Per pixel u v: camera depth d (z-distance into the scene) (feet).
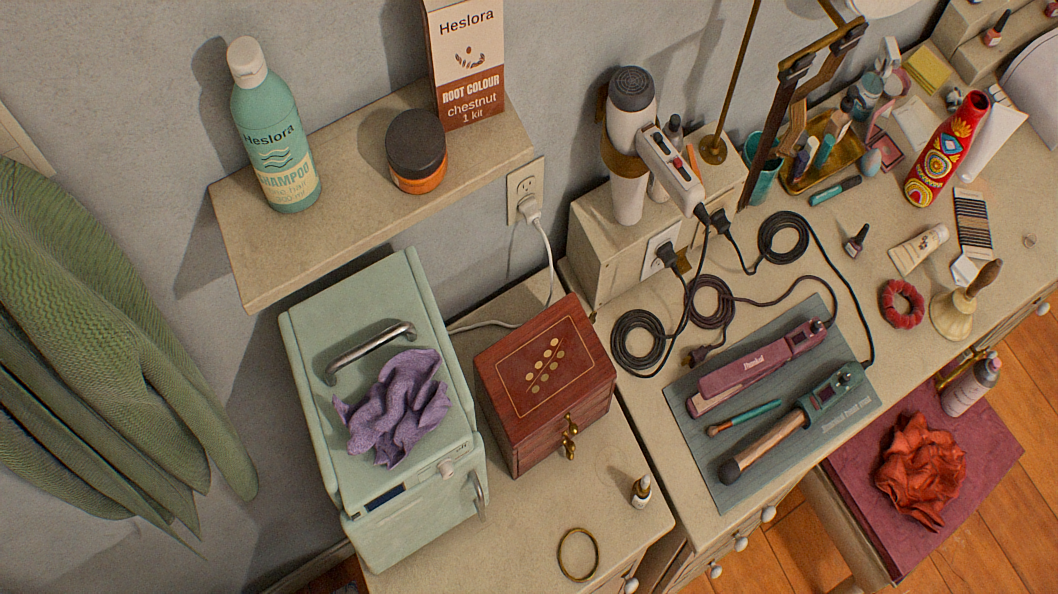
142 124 2.460
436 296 4.254
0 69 2.094
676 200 3.382
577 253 4.351
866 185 4.847
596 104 3.819
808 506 6.564
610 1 3.330
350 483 3.031
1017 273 4.618
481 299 4.569
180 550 4.663
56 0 2.050
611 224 4.131
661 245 4.240
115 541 4.165
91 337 2.256
